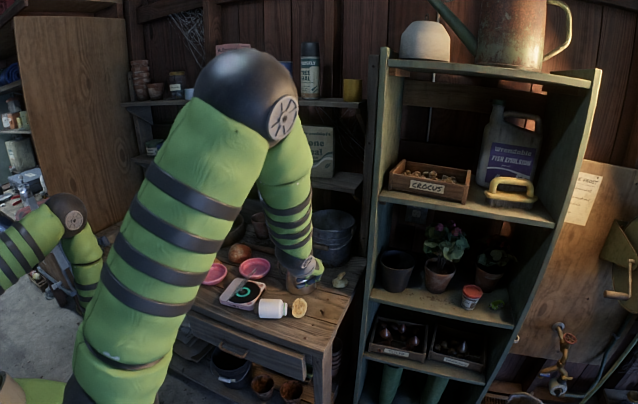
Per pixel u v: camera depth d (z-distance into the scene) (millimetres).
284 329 892
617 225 875
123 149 1544
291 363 859
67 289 1570
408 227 1348
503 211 765
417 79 1096
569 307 1090
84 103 1262
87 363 224
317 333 881
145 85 1335
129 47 1415
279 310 904
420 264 1188
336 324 921
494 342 1033
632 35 739
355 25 1094
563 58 874
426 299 995
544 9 612
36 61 979
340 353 1342
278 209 422
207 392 1468
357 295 1371
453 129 1121
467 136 1111
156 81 1547
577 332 1114
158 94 1304
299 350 851
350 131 1274
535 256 815
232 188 256
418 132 1174
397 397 1366
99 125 1371
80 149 1292
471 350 1132
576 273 1031
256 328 889
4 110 2146
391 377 1168
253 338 897
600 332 1071
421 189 841
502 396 1389
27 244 441
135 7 1352
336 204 1419
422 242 1353
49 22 979
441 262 987
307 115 1315
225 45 1091
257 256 1259
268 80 243
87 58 1215
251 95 238
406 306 973
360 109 974
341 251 1170
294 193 401
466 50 992
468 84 1037
